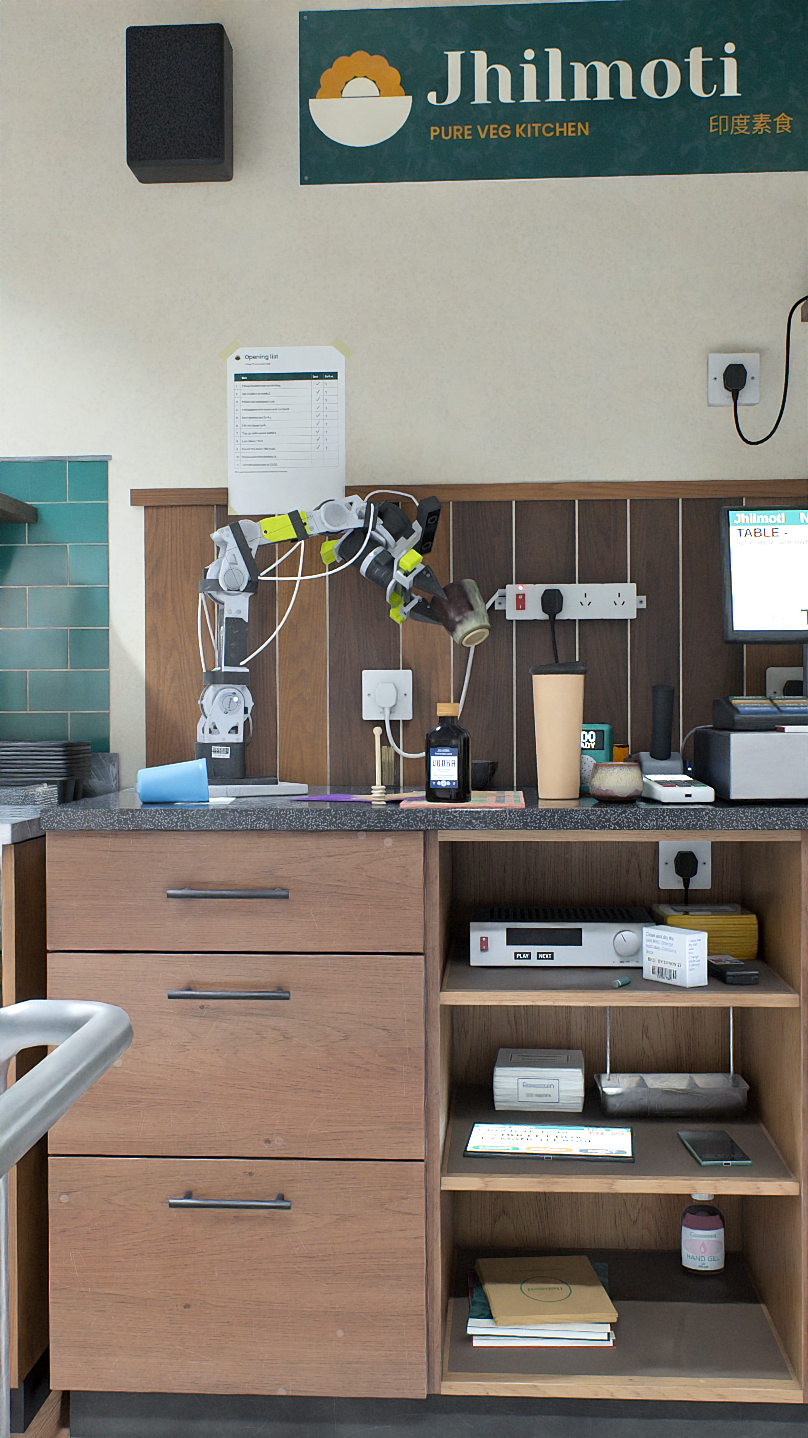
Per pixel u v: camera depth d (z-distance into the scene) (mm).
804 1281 2112
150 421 2748
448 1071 2474
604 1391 2131
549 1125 2387
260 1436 2213
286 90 2727
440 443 2714
